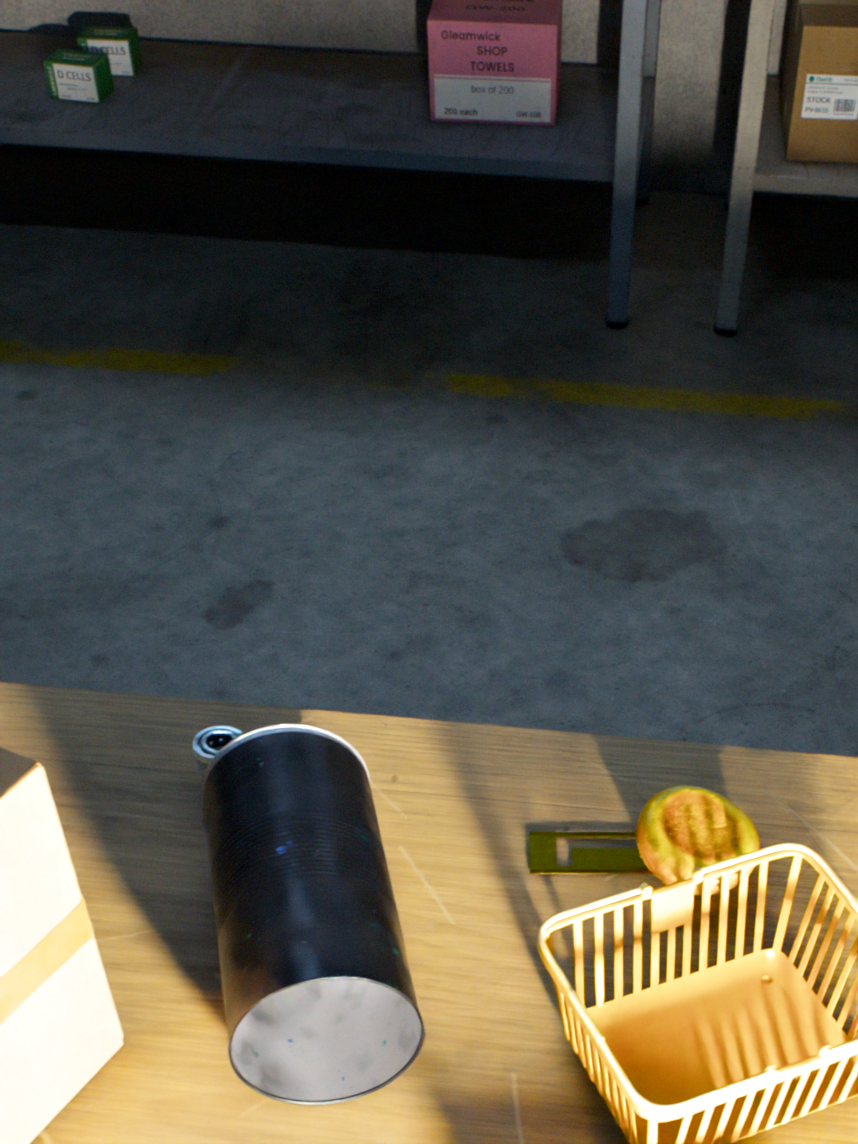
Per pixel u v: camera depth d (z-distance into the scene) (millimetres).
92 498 2542
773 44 3118
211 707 1045
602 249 3165
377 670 2258
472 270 3095
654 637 2318
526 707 2207
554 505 2547
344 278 3065
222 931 813
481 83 2890
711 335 2933
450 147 2868
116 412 2720
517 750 1021
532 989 885
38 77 3063
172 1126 820
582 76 3106
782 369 2852
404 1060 821
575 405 2757
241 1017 761
